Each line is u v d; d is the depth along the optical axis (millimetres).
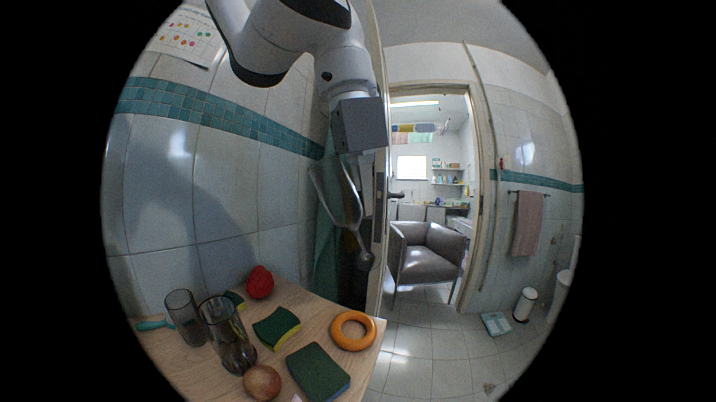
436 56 856
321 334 222
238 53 101
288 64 139
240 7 65
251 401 56
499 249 704
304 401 84
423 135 2092
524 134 516
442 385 292
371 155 175
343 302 1134
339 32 106
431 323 831
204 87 200
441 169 2758
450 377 319
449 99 1691
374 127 149
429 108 2103
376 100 140
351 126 144
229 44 99
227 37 88
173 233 178
